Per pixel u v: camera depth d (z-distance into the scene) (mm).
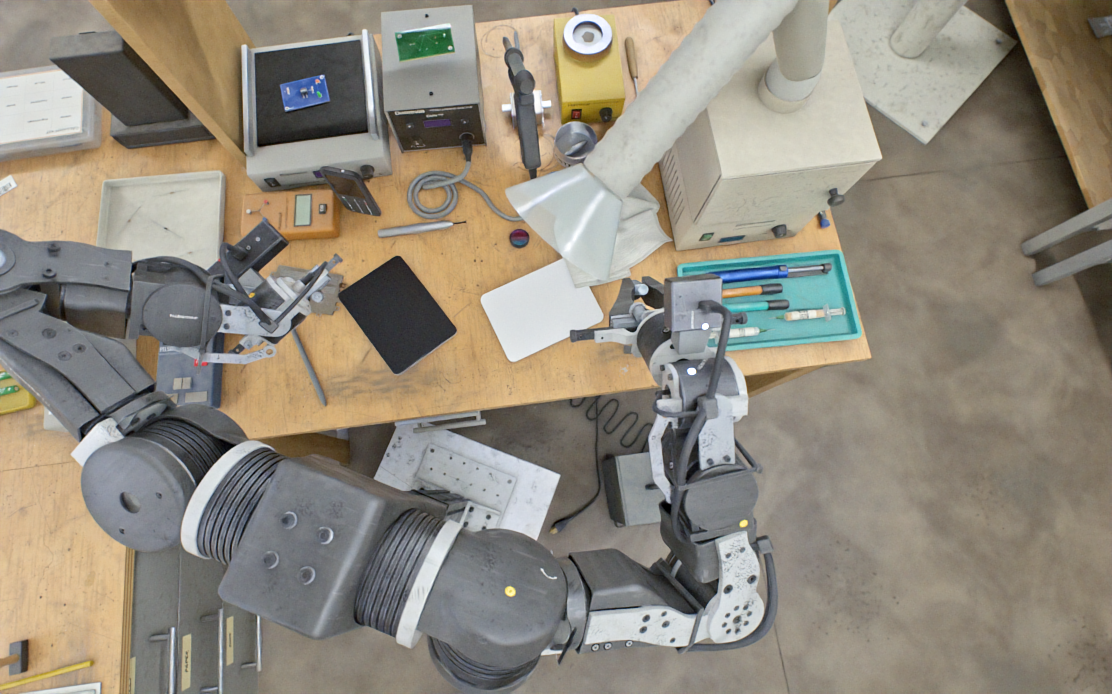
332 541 420
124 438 455
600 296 865
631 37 967
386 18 852
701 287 447
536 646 424
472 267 877
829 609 1549
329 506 427
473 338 850
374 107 868
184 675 896
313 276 611
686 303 450
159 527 457
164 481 441
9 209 906
